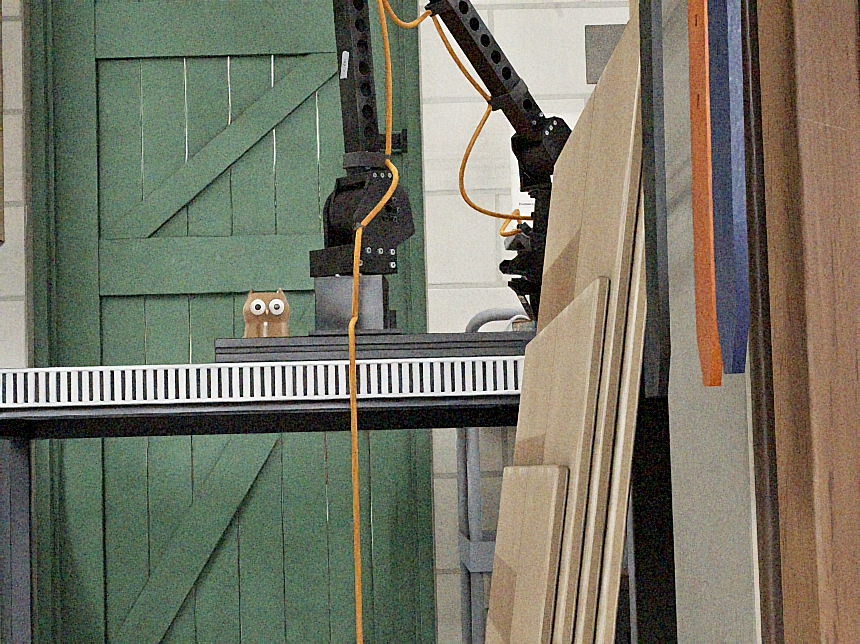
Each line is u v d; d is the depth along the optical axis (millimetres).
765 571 705
